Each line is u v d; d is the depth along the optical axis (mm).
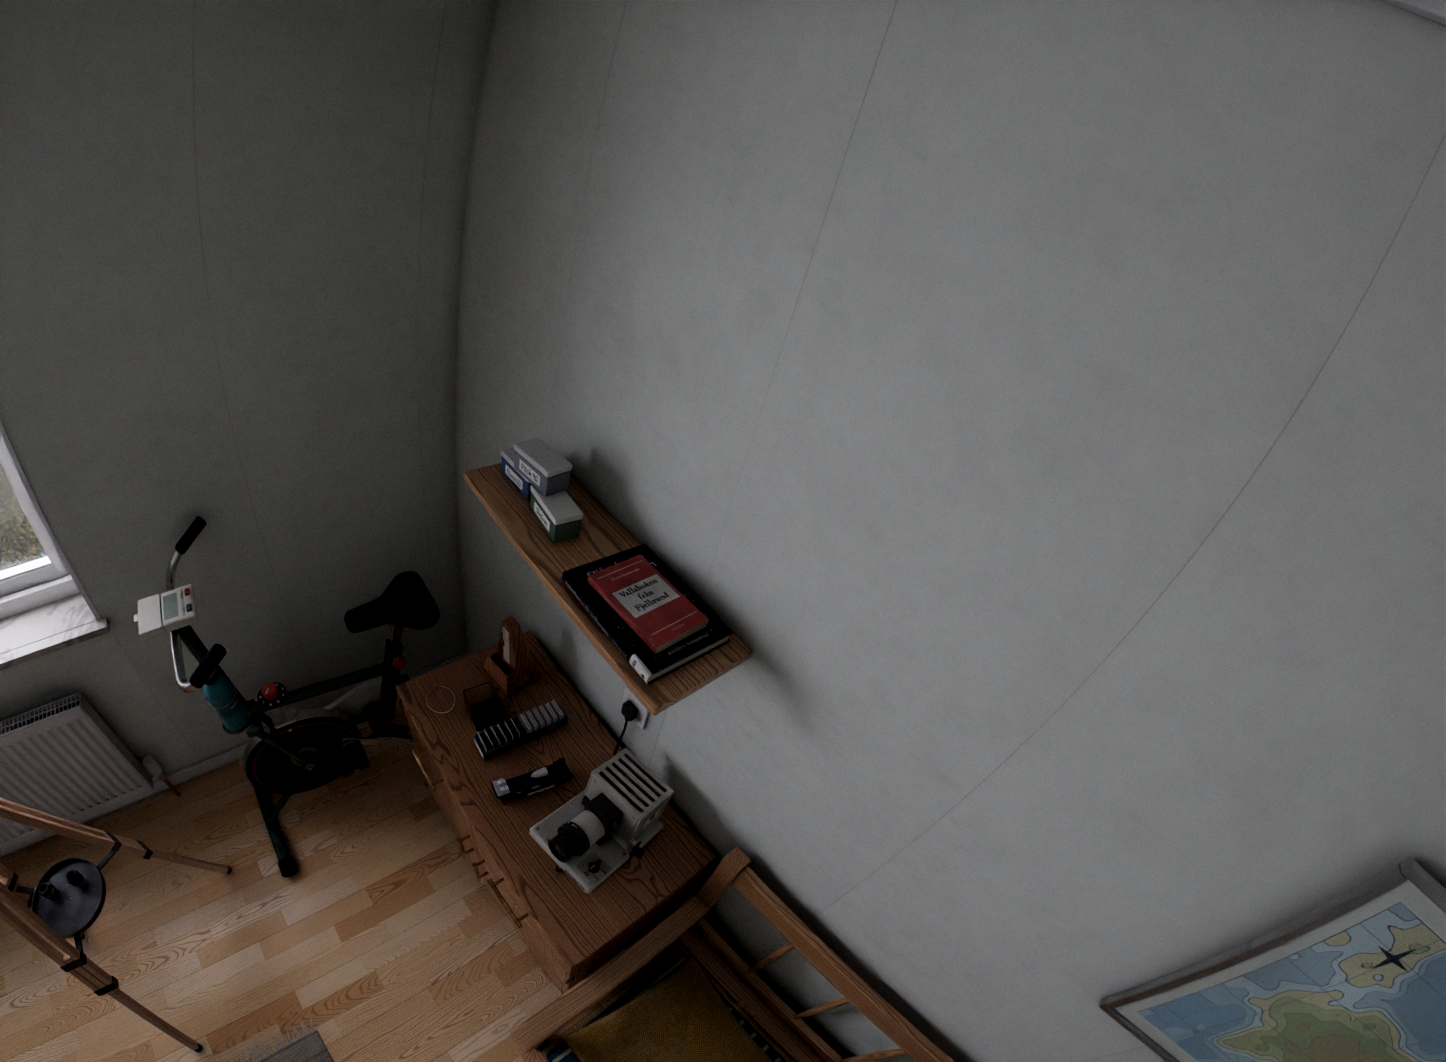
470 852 1412
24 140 455
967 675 649
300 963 1183
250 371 1066
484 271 1236
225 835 1365
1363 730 338
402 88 937
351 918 1356
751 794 1047
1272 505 375
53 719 908
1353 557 330
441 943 1406
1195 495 423
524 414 1259
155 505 1022
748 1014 1170
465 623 2156
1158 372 419
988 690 633
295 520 1371
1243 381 368
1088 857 579
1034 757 607
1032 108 413
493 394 1359
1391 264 254
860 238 584
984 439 559
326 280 1090
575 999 955
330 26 746
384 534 1641
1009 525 565
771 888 1110
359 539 1577
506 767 1222
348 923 1340
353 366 1270
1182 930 497
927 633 675
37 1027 649
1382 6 184
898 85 489
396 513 1634
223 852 1321
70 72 455
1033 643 578
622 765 1151
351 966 1243
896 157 522
